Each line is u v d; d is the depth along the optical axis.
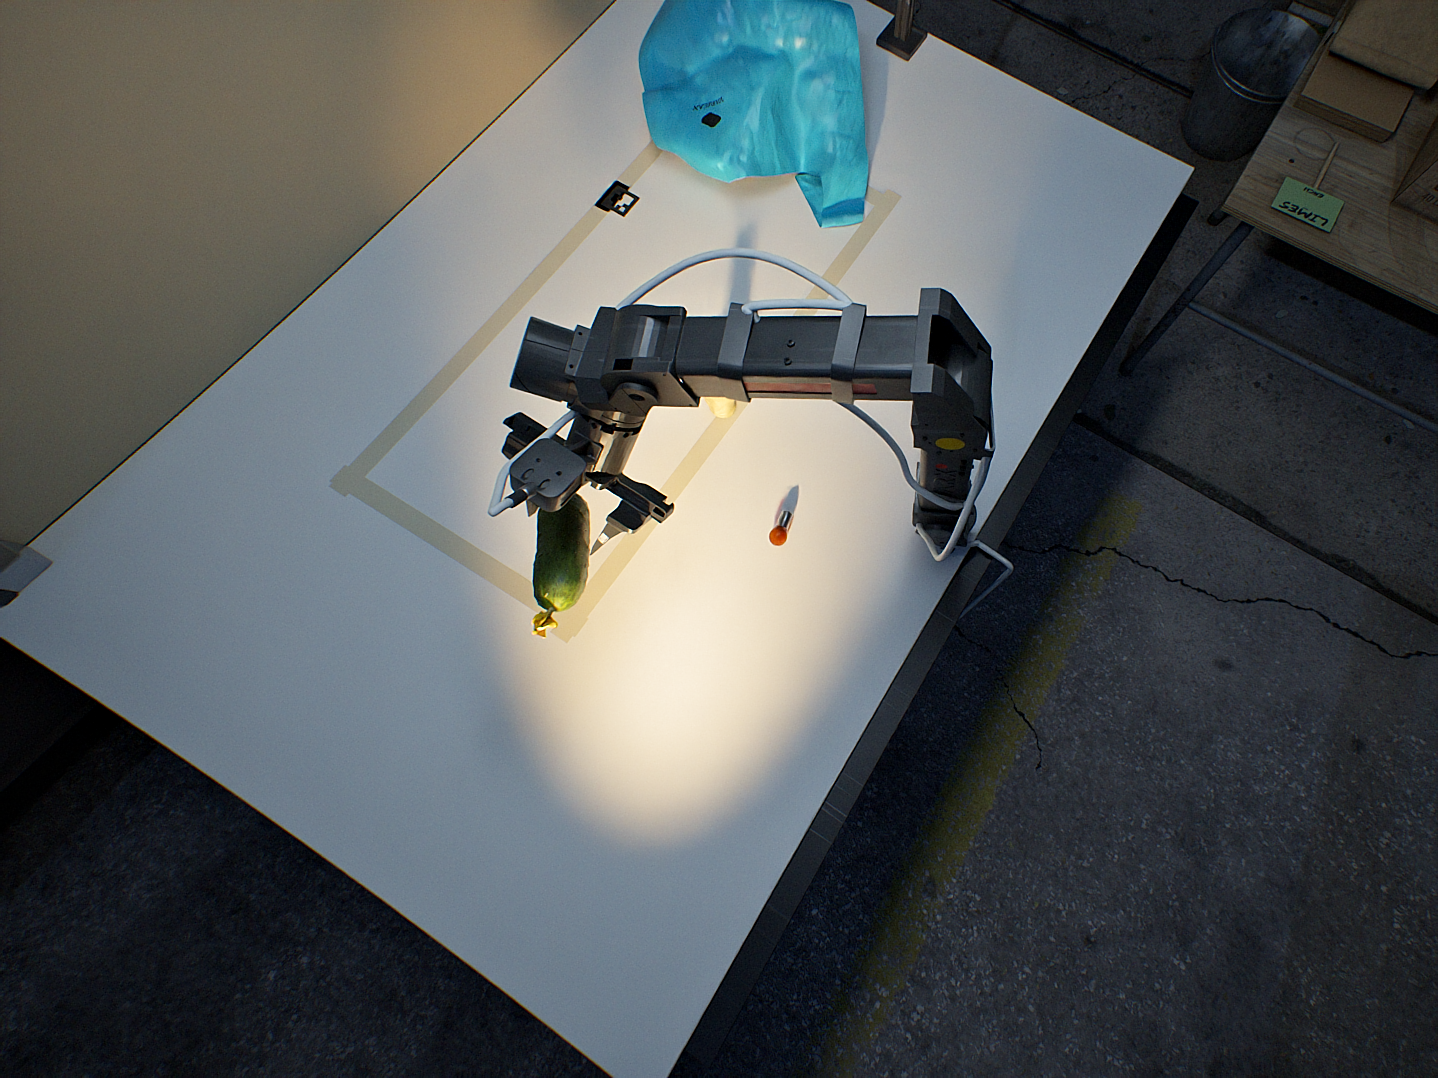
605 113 1.155
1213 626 1.680
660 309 0.599
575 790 0.848
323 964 1.405
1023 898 1.487
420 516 0.940
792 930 1.450
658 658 0.898
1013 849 1.513
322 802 0.835
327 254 1.022
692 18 1.075
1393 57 1.330
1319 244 1.290
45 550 0.909
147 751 1.505
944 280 1.090
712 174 1.078
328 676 0.876
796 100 1.086
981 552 0.963
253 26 0.823
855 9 1.248
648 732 0.871
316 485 0.947
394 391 0.992
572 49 1.191
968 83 1.210
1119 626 1.669
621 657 0.896
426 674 0.881
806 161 1.108
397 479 0.954
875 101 1.190
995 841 1.516
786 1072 1.381
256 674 0.874
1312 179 1.334
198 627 0.888
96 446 0.912
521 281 1.055
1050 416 1.030
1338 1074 1.428
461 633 0.897
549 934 0.804
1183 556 1.729
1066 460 1.793
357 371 0.999
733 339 0.575
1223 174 2.090
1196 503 1.773
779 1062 1.385
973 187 1.146
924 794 1.537
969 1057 1.402
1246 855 1.533
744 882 0.827
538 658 0.892
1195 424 1.840
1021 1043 1.413
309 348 1.006
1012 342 1.062
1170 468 1.799
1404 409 1.527
